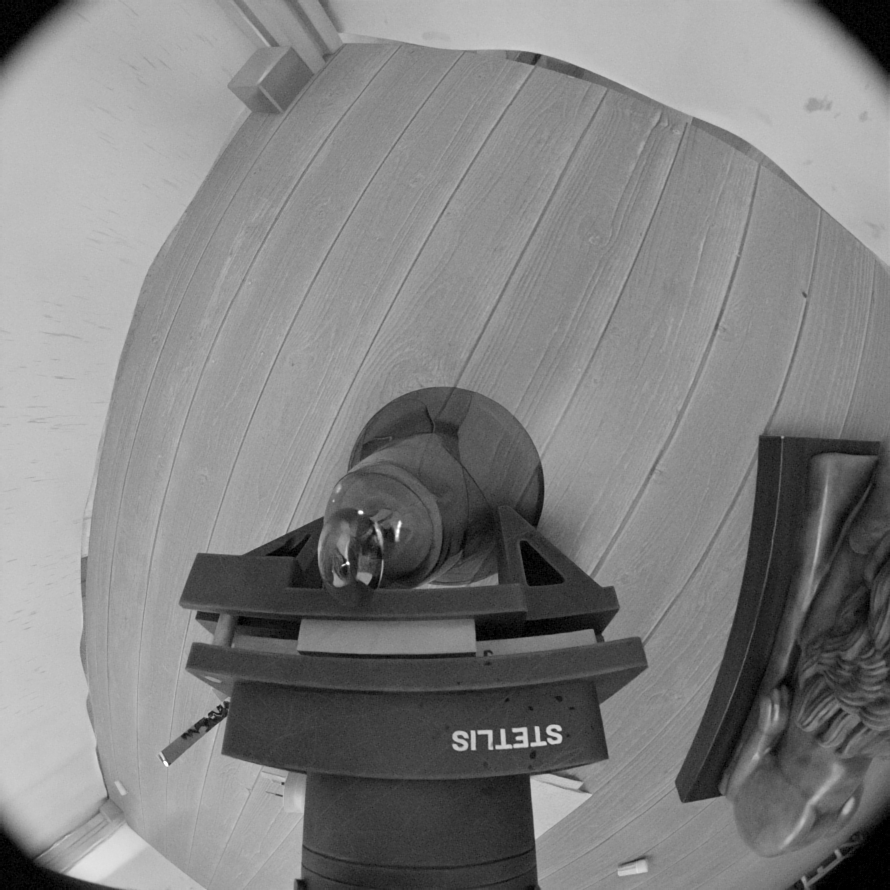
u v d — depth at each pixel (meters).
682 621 0.161
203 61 0.147
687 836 0.156
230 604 0.083
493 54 0.637
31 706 0.199
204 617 0.090
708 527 0.158
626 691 0.168
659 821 0.161
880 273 0.121
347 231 0.190
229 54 0.156
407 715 0.068
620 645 0.072
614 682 0.075
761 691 0.129
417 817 0.053
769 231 0.141
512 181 0.170
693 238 0.153
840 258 0.130
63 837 0.208
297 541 0.120
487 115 0.171
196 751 0.243
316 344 0.195
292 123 0.196
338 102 0.189
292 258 0.197
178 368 0.218
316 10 0.146
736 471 0.154
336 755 0.061
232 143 0.207
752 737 0.115
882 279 0.121
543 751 0.060
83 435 0.225
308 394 0.197
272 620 0.090
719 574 0.157
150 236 0.208
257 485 0.207
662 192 0.154
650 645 0.165
